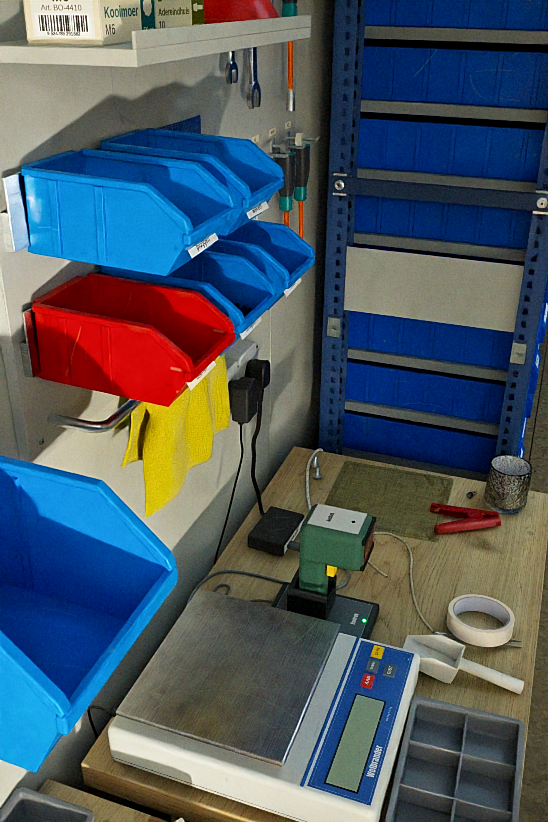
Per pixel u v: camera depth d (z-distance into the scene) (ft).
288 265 3.314
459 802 2.887
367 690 3.201
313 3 4.531
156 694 3.084
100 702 3.441
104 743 3.217
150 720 2.974
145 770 3.062
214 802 2.986
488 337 5.178
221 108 3.496
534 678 7.404
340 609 3.827
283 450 5.453
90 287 2.651
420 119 5.409
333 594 3.806
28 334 2.400
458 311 5.036
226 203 2.398
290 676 3.171
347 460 5.154
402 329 5.344
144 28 2.117
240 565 4.217
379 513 4.635
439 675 3.498
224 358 3.281
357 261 5.120
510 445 5.221
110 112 2.673
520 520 4.587
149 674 3.174
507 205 4.516
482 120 5.279
